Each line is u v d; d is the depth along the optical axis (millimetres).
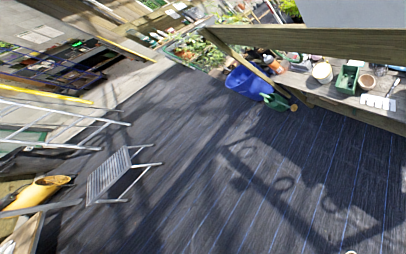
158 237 1070
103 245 1138
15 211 1197
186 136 1725
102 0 3224
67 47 4848
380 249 751
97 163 1834
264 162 1242
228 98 2017
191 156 1501
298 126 1394
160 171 1478
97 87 4077
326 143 1207
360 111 1068
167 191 1305
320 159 1134
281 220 942
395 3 147
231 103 1922
